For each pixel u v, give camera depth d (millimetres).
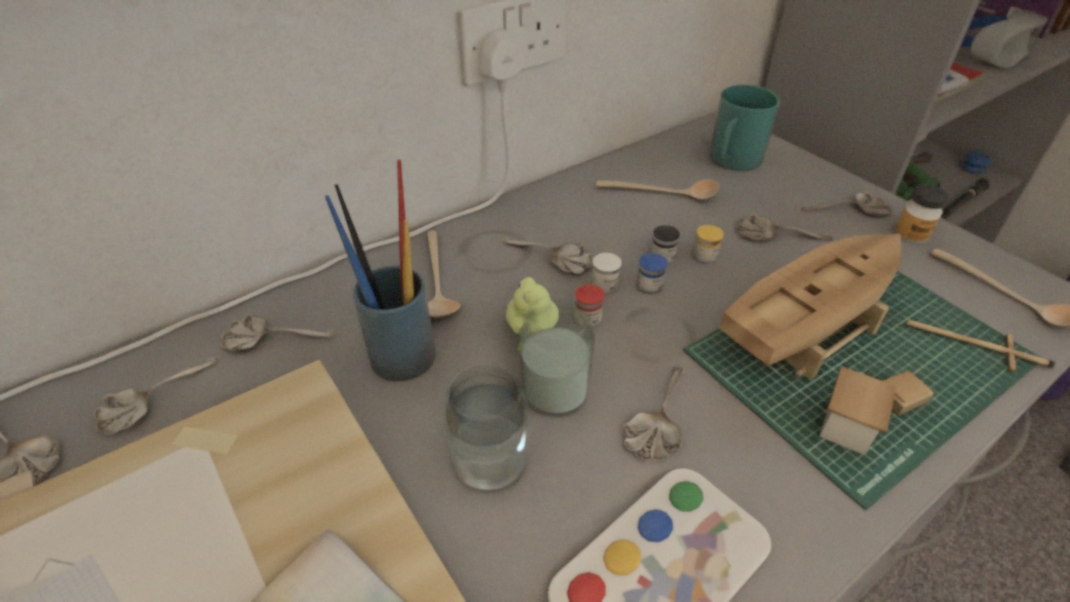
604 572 481
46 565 450
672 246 748
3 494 495
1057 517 1315
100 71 537
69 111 540
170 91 578
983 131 1516
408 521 478
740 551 493
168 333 677
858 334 673
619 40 869
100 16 516
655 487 534
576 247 778
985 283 738
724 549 494
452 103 766
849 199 866
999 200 1548
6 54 494
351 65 666
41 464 557
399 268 609
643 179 902
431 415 599
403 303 583
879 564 821
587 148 951
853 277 655
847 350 656
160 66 562
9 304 596
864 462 557
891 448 568
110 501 488
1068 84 1342
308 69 642
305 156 692
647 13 872
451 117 777
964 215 1378
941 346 660
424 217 839
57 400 610
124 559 454
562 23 785
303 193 715
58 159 555
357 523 476
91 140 562
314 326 685
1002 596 1196
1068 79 1339
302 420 546
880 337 670
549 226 819
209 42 575
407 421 594
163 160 608
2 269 576
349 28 643
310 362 647
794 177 907
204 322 690
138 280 658
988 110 1489
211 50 580
